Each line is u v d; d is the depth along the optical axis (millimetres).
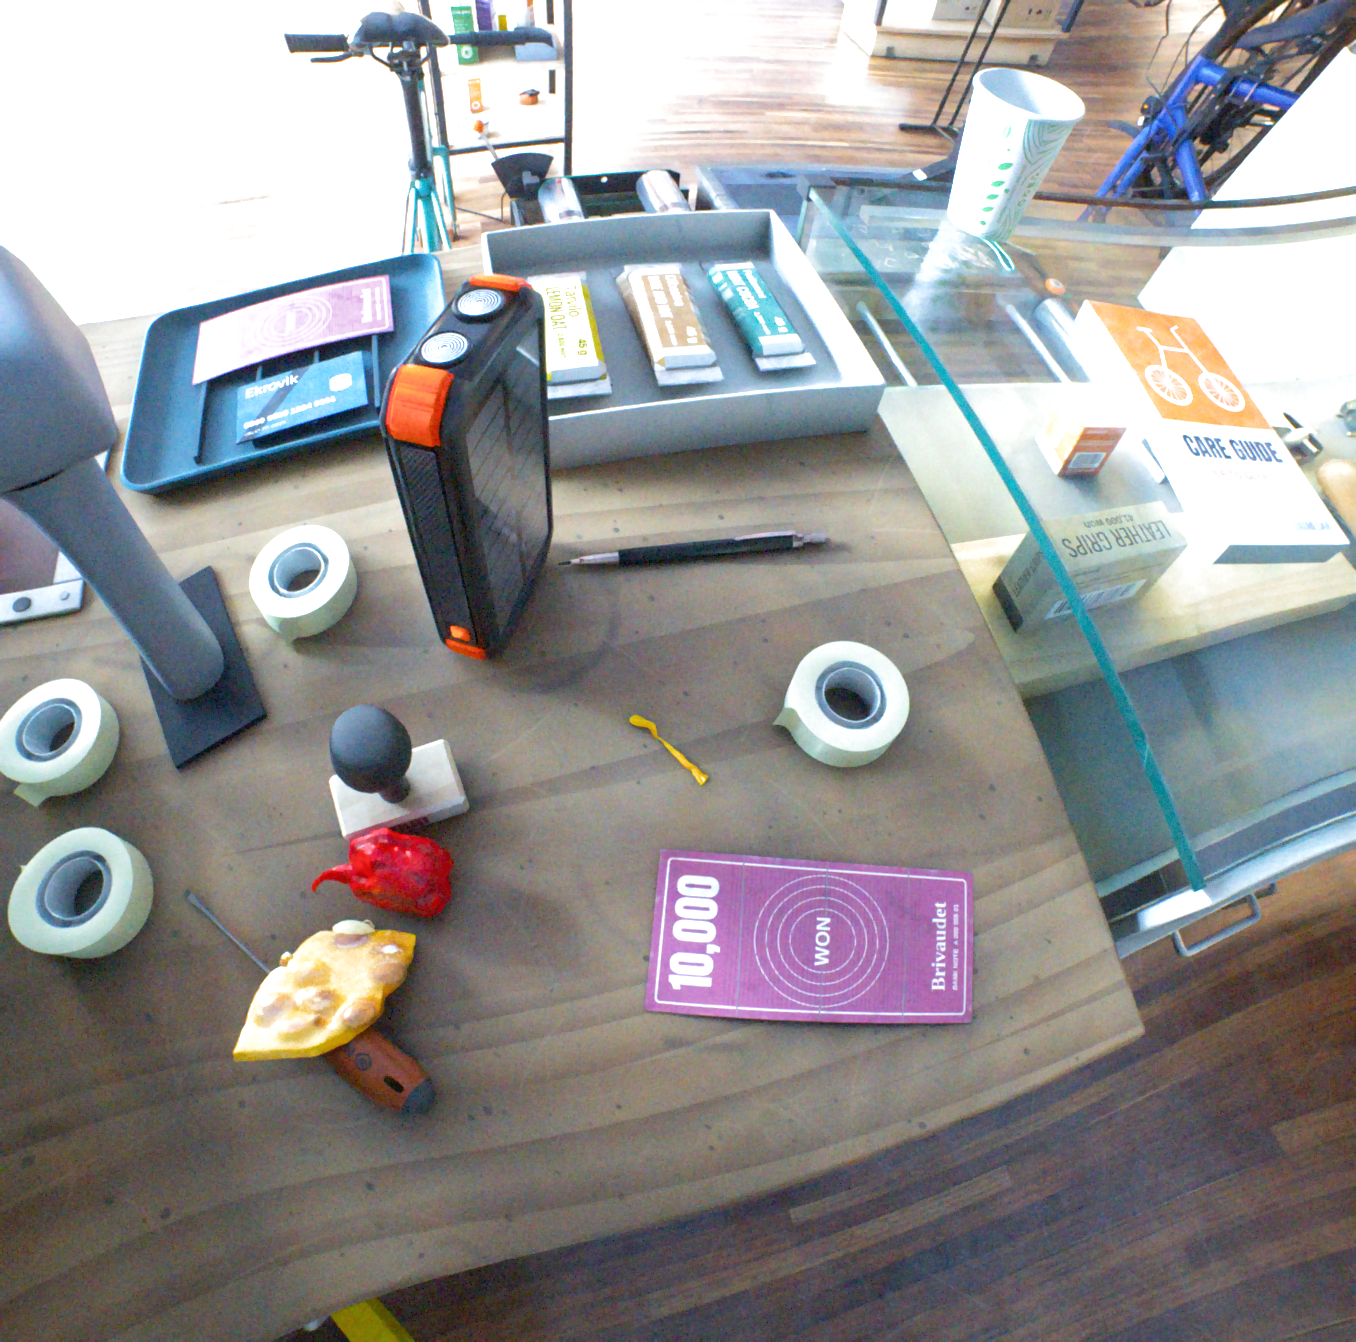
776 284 541
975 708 395
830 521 443
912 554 438
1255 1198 1090
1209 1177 1096
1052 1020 321
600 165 2348
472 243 2003
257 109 2461
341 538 409
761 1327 957
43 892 289
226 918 309
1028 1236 1037
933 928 338
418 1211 263
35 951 291
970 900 347
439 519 284
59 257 1949
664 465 451
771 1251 1009
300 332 468
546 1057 300
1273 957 1284
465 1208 265
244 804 336
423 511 282
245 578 392
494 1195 269
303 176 2248
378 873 297
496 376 261
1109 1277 1021
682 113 2620
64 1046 275
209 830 327
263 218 2113
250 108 2461
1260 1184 1100
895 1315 976
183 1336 240
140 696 354
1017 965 334
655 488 442
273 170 2260
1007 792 375
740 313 497
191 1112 269
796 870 344
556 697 378
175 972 294
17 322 213
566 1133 286
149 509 409
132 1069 274
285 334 467
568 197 1912
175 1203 255
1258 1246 1062
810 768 373
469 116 2033
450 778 333
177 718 347
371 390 459
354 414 448
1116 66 3490
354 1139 273
